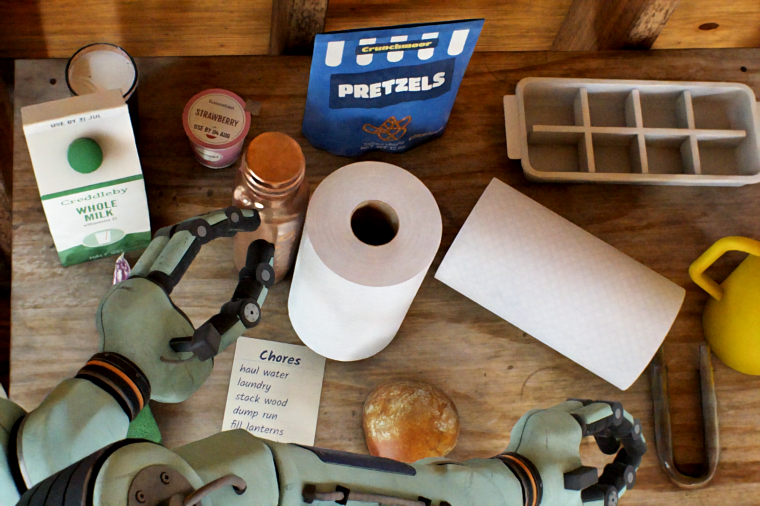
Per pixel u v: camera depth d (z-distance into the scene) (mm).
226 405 1285
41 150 1133
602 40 1568
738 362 1345
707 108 1483
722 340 1338
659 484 1313
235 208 1109
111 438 975
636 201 1430
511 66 1474
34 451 921
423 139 1403
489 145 1433
